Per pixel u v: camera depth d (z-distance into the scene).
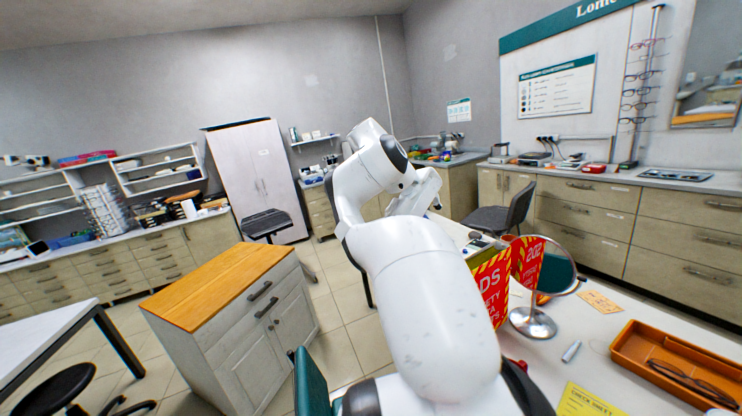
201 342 1.032
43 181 2.657
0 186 2.538
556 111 1.962
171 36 2.742
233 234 2.974
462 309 0.185
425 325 0.182
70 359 1.999
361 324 1.812
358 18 3.379
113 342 1.553
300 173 3.450
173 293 1.326
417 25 3.317
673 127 1.369
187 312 1.127
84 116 2.651
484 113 2.702
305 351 0.758
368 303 1.948
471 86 2.763
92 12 2.096
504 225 1.919
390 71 3.725
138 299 2.796
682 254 1.256
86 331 2.358
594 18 1.562
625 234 1.479
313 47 3.283
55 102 2.537
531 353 0.663
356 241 0.312
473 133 2.941
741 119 1.151
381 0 3.052
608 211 1.535
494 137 2.667
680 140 1.366
